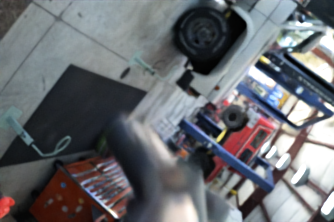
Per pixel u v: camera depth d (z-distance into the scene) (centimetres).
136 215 5.1
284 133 1961.7
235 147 1129.3
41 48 193.4
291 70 623.4
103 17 243.7
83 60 255.3
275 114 1070.2
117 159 7.9
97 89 315.3
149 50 385.1
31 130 237.8
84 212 295.1
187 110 1050.2
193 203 6.0
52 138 283.1
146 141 7.8
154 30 359.0
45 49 198.1
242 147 1127.8
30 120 228.1
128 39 311.9
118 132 8.2
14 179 254.6
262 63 789.9
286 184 1272.2
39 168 293.5
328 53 1521.3
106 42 273.9
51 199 296.4
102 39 263.9
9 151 221.7
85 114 324.5
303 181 824.5
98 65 286.5
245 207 1309.5
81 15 214.5
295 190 1067.6
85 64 262.5
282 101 2139.0
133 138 8.0
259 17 406.2
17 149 232.0
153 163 6.7
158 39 389.1
